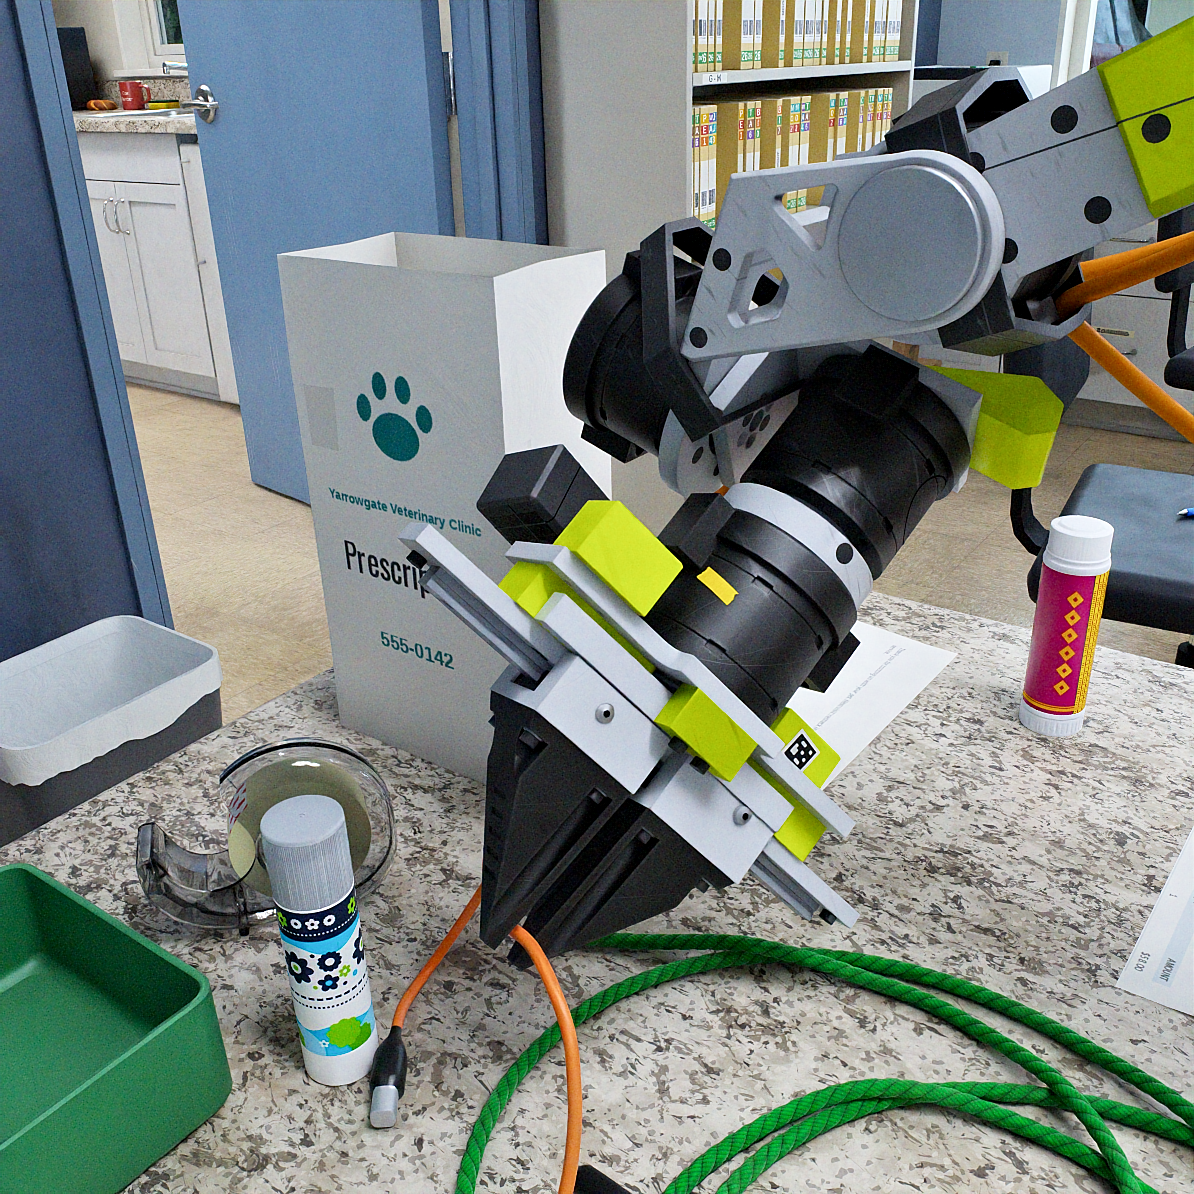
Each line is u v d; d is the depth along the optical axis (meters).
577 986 0.439
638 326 0.404
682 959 0.450
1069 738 0.584
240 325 2.991
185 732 1.528
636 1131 0.379
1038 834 0.515
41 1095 0.392
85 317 1.599
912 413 0.371
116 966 0.414
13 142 1.474
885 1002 0.427
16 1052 0.409
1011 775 0.556
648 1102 0.390
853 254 0.326
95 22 4.464
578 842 0.349
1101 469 1.826
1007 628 0.694
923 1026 0.416
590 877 0.352
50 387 1.593
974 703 0.617
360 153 2.429
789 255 0.341
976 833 0.517
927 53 3.737
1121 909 0.469
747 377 0.388
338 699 0.607
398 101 2.295
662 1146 0.374
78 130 3.745
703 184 2.236
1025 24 3.622
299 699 0.638
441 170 2.305
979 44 3.720
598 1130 0.380
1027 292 0.336
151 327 3.967
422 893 0.489
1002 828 0.519
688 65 2.079
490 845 0.352
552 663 0.348
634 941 0.452
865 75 2.930
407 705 0.574
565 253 0.508
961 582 2.545
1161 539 1.569
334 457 0.538
